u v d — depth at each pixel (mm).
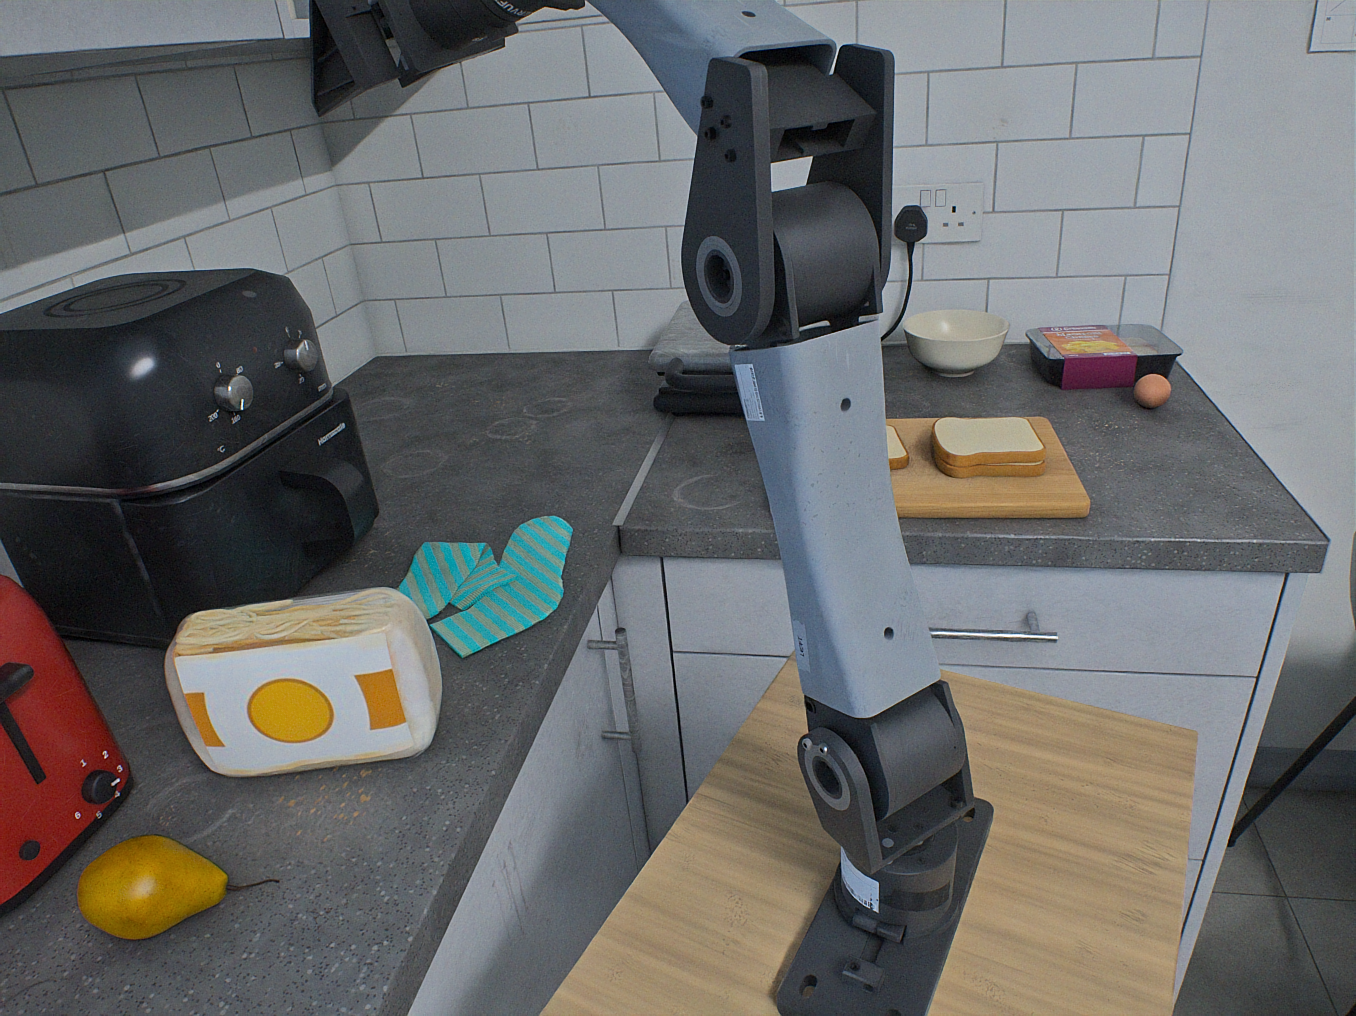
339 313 1521
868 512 453
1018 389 1234
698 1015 481
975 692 692
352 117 1440
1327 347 1327
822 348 414
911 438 1080
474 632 823
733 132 370
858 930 508
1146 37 1181
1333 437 1388
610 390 1364
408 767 679
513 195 1452
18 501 780
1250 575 893
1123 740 632
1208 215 1276
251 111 1284
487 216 1477
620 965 512
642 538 986
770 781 630
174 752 714
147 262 1102
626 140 1378
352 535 850
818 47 405
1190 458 1012
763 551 964
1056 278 1353
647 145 1376
